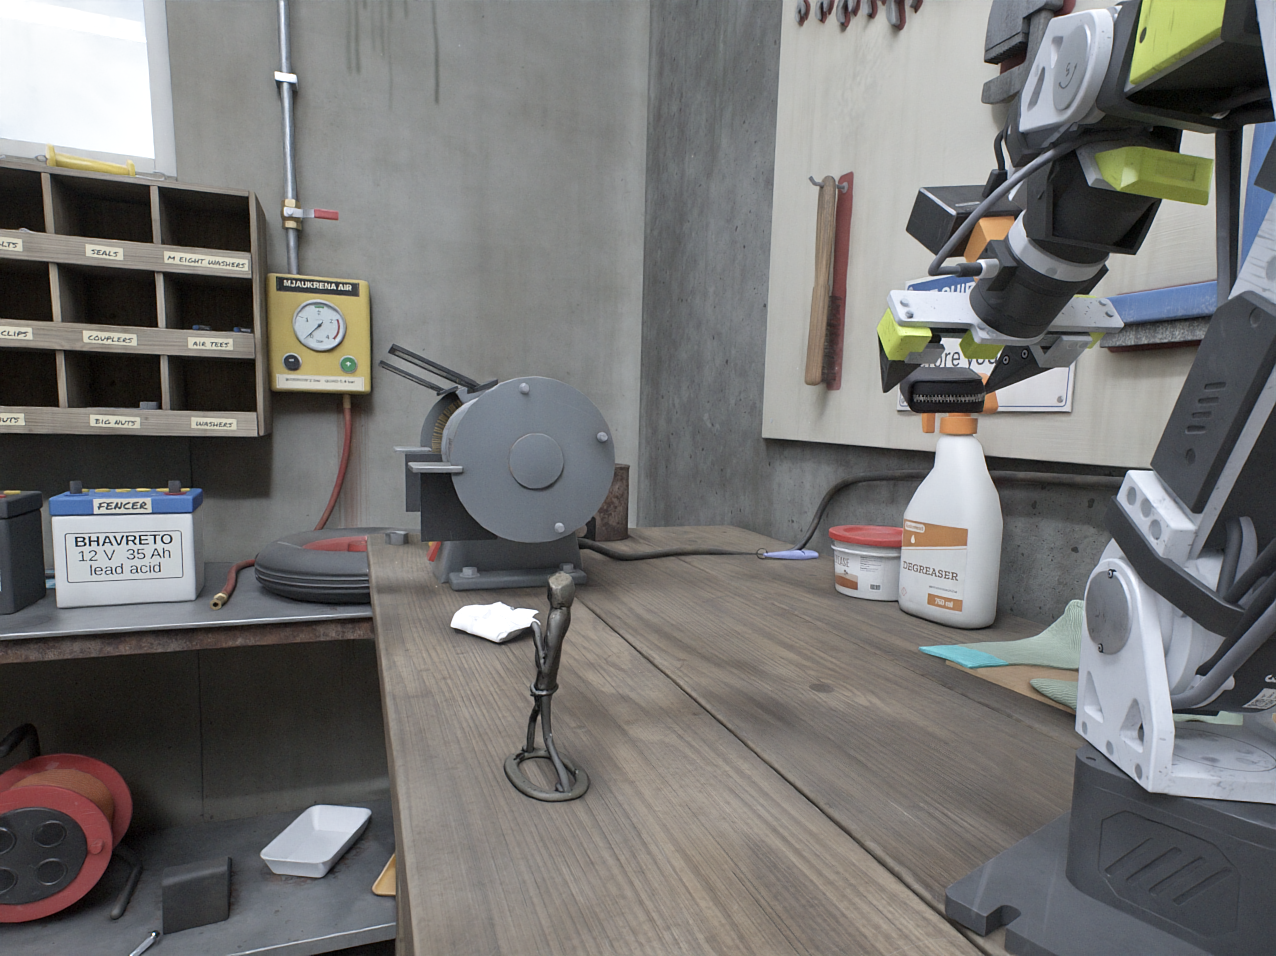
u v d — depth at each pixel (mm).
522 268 1872
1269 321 273
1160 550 318
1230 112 392
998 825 422
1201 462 304
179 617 1291
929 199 550
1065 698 579
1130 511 341
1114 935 322
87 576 1332
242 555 1752
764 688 619
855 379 1111
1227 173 370
